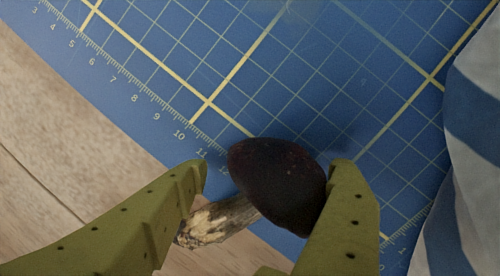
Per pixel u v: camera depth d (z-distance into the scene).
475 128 0.078
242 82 0.112
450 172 0.090
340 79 0.103
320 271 0.055
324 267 0.056
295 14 0.106
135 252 0.073
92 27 0.126
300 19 0.106
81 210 0.139
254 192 0.080
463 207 0.081
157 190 0.093
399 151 0.098
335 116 0.104
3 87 0.145
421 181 0.096
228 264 0.121
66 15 0.129
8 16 0.138
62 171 0.140
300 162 0.086
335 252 0.059
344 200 0.074
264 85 0.110
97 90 0.128
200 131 0.117
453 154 0.078
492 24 0.080
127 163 0.130
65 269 0.062
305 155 0.090
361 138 0.102
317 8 0.104
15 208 0.150
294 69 0.107
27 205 0.148
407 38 0.096
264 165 0.085
